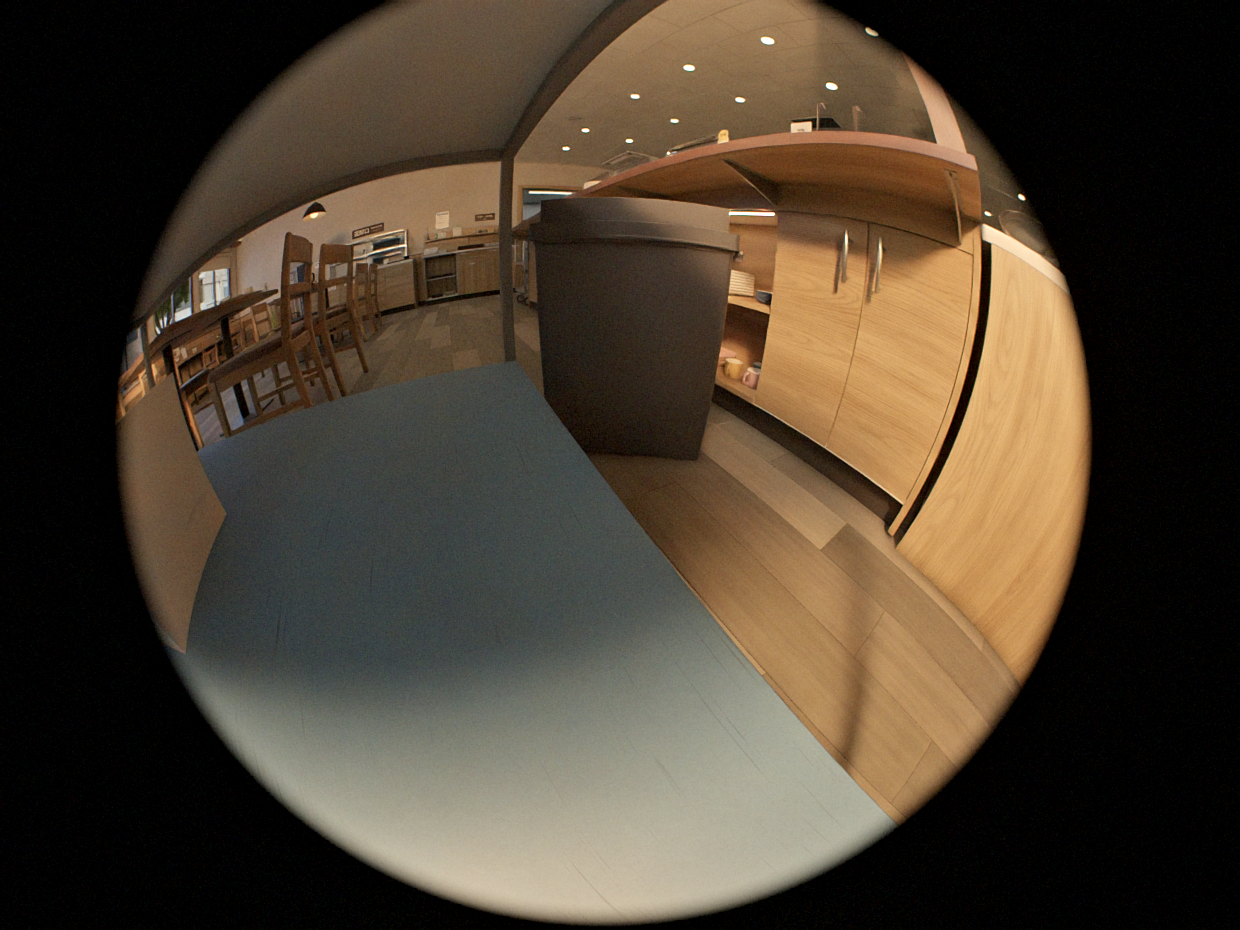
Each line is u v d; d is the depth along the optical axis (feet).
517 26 0.324
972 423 1.015
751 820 0.231
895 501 1.872
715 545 1.977
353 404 2.034
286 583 0.673
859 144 0.691
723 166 1.845
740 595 1.621
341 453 1.450
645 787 0.378
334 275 11.781
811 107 3.986
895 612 1.234
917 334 1.364
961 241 0.683
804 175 1.494
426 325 8.945
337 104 0.370
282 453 1.392
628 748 0.479
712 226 1.827
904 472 1.673
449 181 12.265
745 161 1.609
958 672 0.548
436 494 1.240
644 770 0.422
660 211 1.822
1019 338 0.477
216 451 1.282
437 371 4.854
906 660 0.897
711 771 0.396
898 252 1.264
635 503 2.342
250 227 0.871
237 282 7.251
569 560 1.005
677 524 2.156
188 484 0.476
